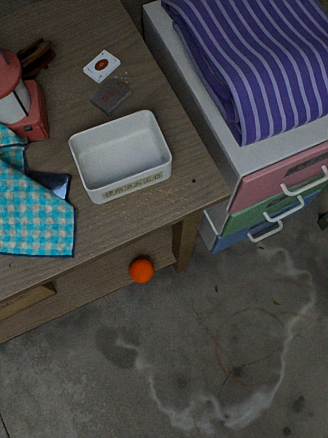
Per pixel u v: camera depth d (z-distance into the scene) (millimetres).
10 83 628
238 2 907
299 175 1030
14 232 722
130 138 779
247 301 1495
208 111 923
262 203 1118
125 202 750
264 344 1454
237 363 1437
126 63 830
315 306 1489
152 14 999
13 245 723
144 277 1273
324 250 1545
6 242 725
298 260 1534
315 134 908
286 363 1436
